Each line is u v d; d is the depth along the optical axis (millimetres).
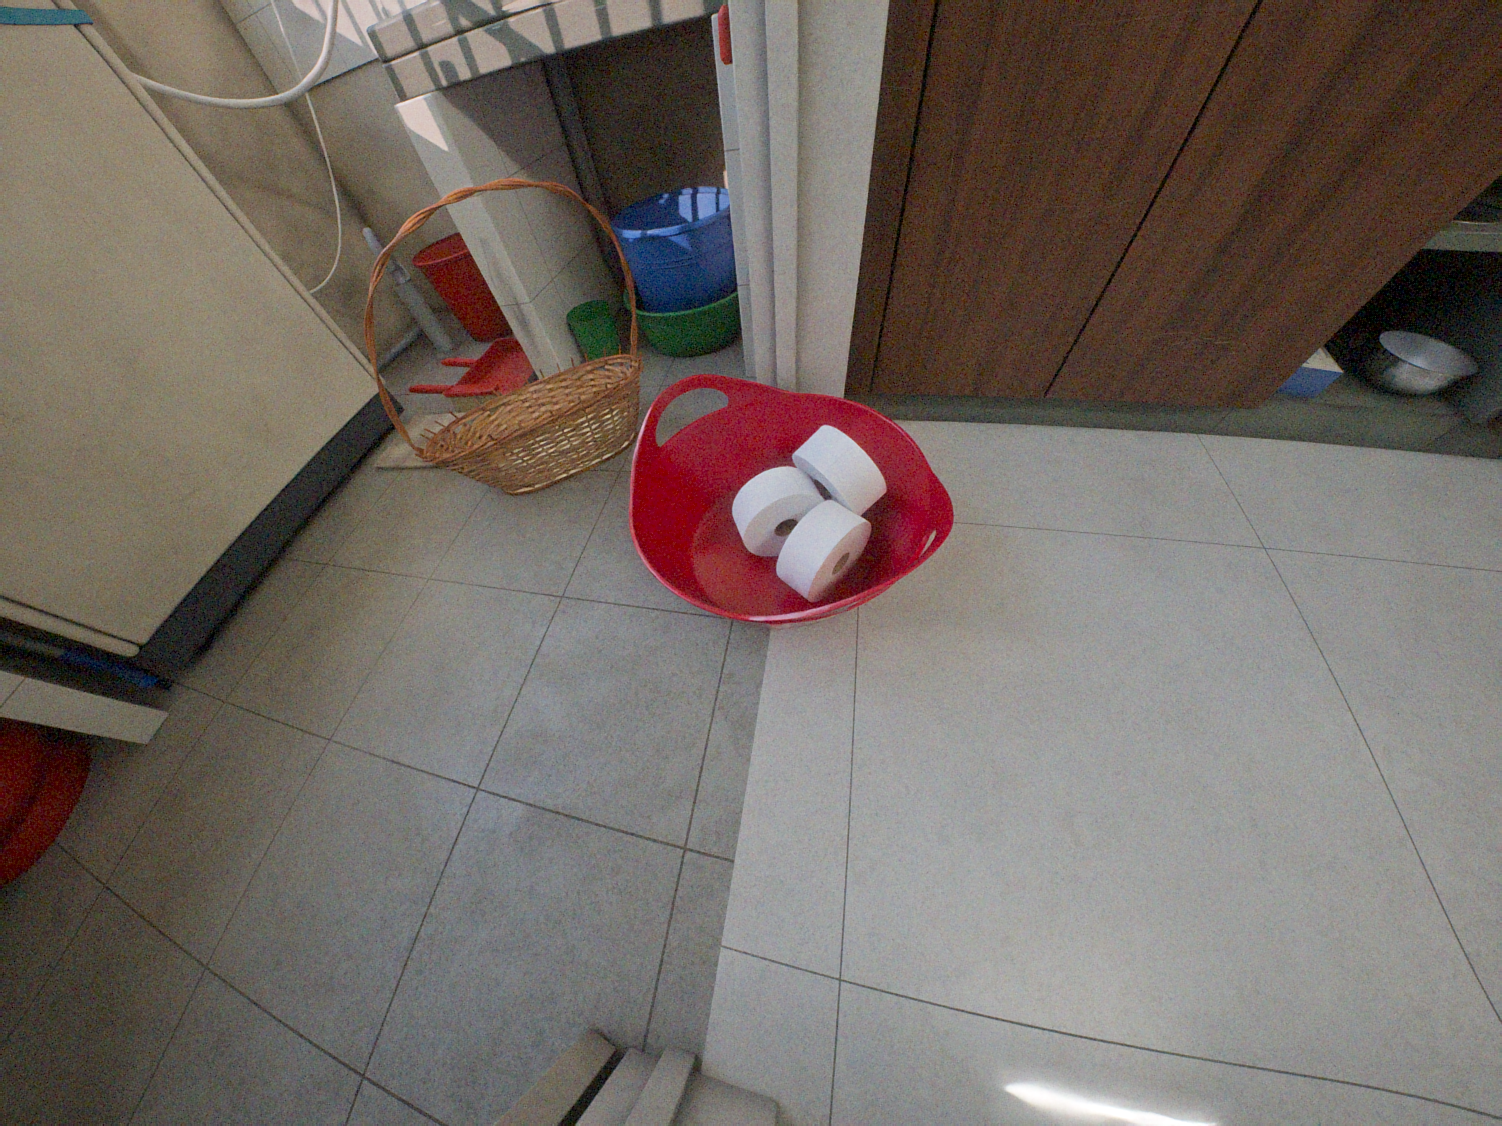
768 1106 318
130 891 486
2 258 411
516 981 399
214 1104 355
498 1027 379
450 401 1074
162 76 723
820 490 610
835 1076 334
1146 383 585
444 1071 363
